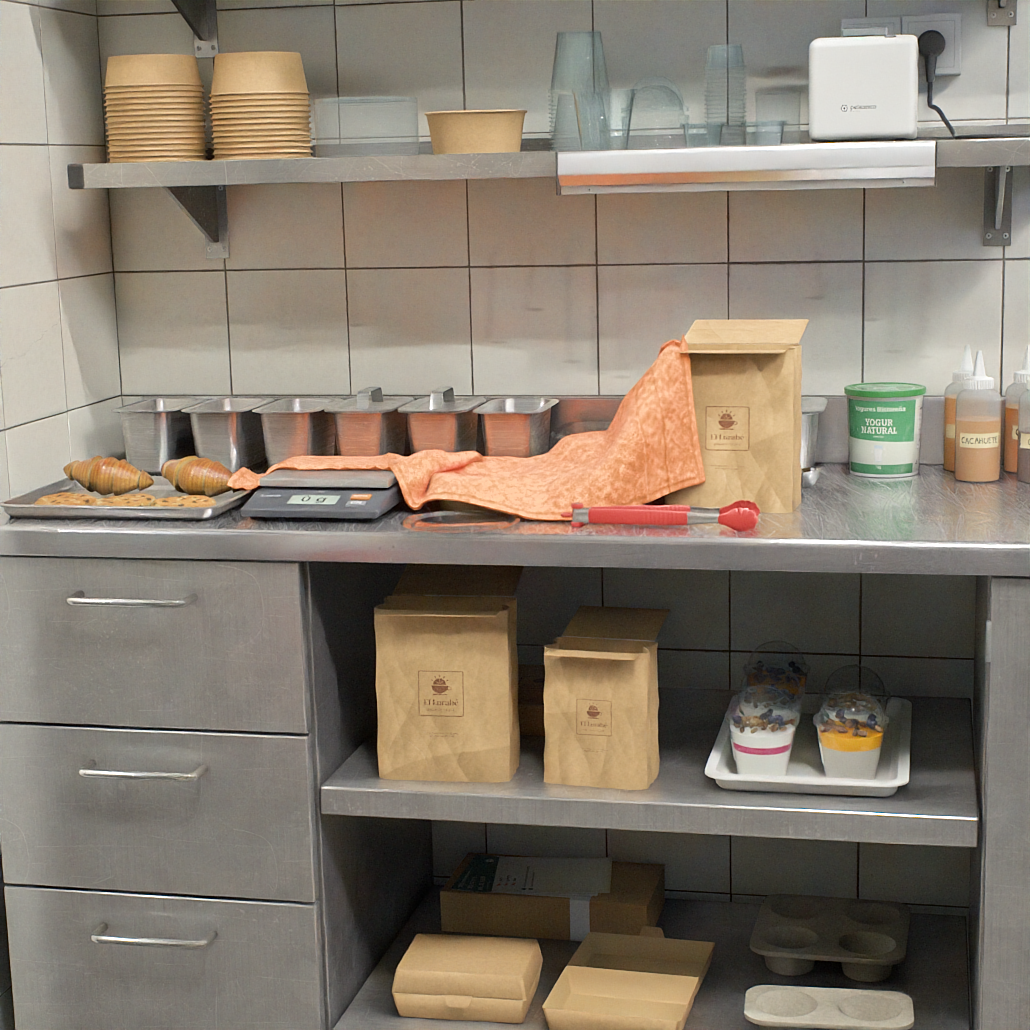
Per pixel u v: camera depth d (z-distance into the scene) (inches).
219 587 96.43
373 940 108.89
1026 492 99.83
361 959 106.62
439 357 115.57
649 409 94.65
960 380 106.03
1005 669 88.54
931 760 99.76
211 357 118.79
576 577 116.34
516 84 111.41
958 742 102.70
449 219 113.82
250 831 98.67
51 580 98.42
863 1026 95.70
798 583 113.41
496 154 101.75
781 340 98.47
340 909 102.63
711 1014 101.39
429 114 105.63
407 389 116.41
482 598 100.34
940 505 96.74
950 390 109.32
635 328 112.62
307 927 99.01
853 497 99.67
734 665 115.22
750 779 94.63
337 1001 102.36
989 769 89.60
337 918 102.12
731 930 112.42
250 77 106.83
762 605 114.14
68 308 112.93
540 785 97.35
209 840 99.29
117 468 104.19
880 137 97.82
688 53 108.94
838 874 116.32
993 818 90.01
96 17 116.17
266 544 94.91
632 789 96.31
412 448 109.58
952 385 109.25
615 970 103.71
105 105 109.88
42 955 102.82
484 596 100.31
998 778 89.59
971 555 87.41
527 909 111.85
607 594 116.13
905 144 96.42
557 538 91.64
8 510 99.74
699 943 107.97
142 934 101.23
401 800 97.25
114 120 109.00
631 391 96.49
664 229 111.14
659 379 95.02
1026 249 106.95
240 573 96.03
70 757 100.15
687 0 108.40
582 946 107.95
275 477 99.24
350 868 104.30
